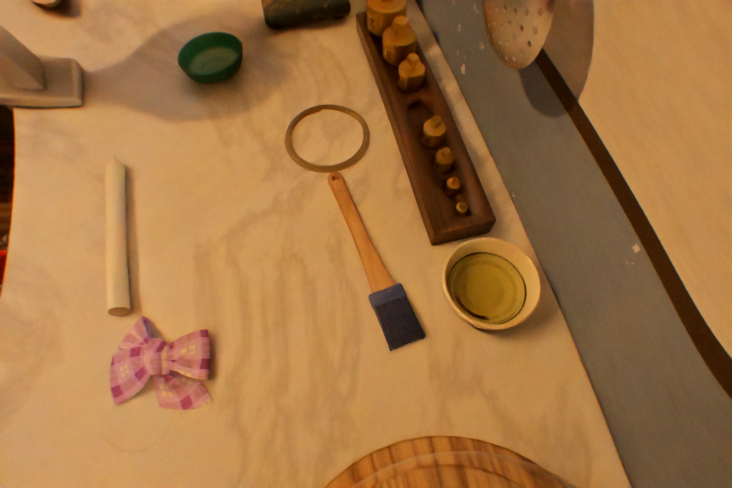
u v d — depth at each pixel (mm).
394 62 465
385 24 471
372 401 348
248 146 453
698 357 235
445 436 320
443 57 514
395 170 443
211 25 539
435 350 366
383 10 456
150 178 436
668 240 238
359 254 397
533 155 373
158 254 400
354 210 412
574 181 321
